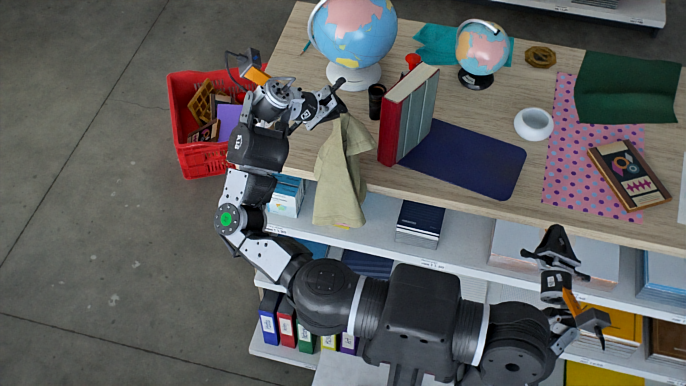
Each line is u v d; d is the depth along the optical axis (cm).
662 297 164.3
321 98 129.3
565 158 159.8
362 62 161.2
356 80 173.0
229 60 315.7
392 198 185.1
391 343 107.2
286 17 333.5
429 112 156.3
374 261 202.0
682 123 166.6
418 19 332.7
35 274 249.4
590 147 161.8
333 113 137.0
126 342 233.8
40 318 239.1
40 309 241.1
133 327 237.1
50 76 309.4
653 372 183.3
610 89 172.8
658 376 183.5
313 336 211.5
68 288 246.0
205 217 264.2
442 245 176.3
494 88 173.5
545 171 157.5
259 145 121.0
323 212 158.8
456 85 174.1
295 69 177.5
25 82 307.2
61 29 328.2
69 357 230.6
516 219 151.8
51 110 297.2
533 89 173.3
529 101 170.8
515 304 108.7
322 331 112.7
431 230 170.3
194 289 245.8
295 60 179.4
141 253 254.7
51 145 285.5
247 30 327.9
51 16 333.8
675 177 156.8
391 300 106.1
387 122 146.8
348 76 173.6
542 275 131.6
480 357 106.3
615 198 153.0
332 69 175.6
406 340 105.0
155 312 240.5
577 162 159.1
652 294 164.4
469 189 154.4
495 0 327.7
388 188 155.0
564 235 135.4
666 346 181.6
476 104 170.2
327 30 157.6
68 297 243.9
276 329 211.8
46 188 272.4
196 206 267.3
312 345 213.1
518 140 163.3
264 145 121.7
